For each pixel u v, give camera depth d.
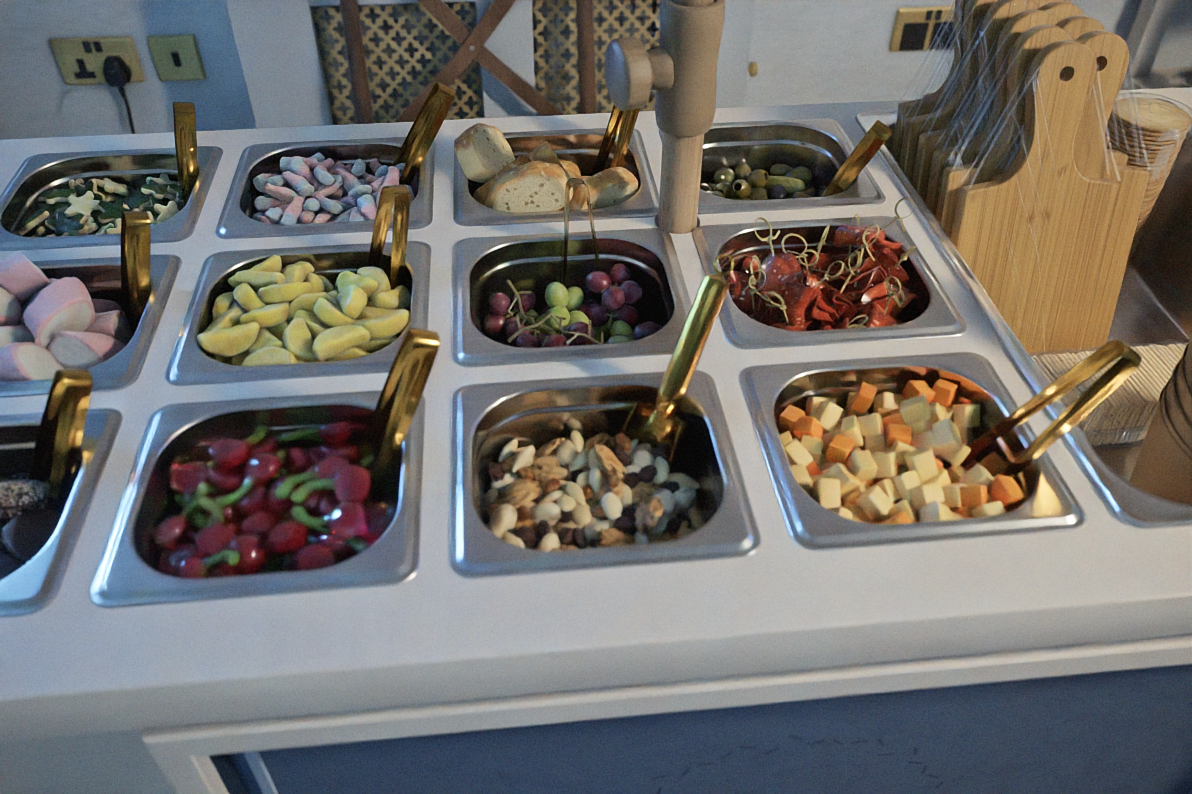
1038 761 0.695
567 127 0.925
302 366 0.655
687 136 0.726
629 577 0.530
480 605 0.516
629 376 0.653
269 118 1.695
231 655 0.492
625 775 0.645
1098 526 0.557
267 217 0.817
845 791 0.695
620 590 0.523
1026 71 0.774
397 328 0.686
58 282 0.693
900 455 0.612
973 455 0.631
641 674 0.518
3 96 1.845
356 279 0.723
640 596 0.520
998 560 0.539
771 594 0.521
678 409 0.645
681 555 0.539
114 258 0.751
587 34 1.589
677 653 0.508
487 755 0.608
